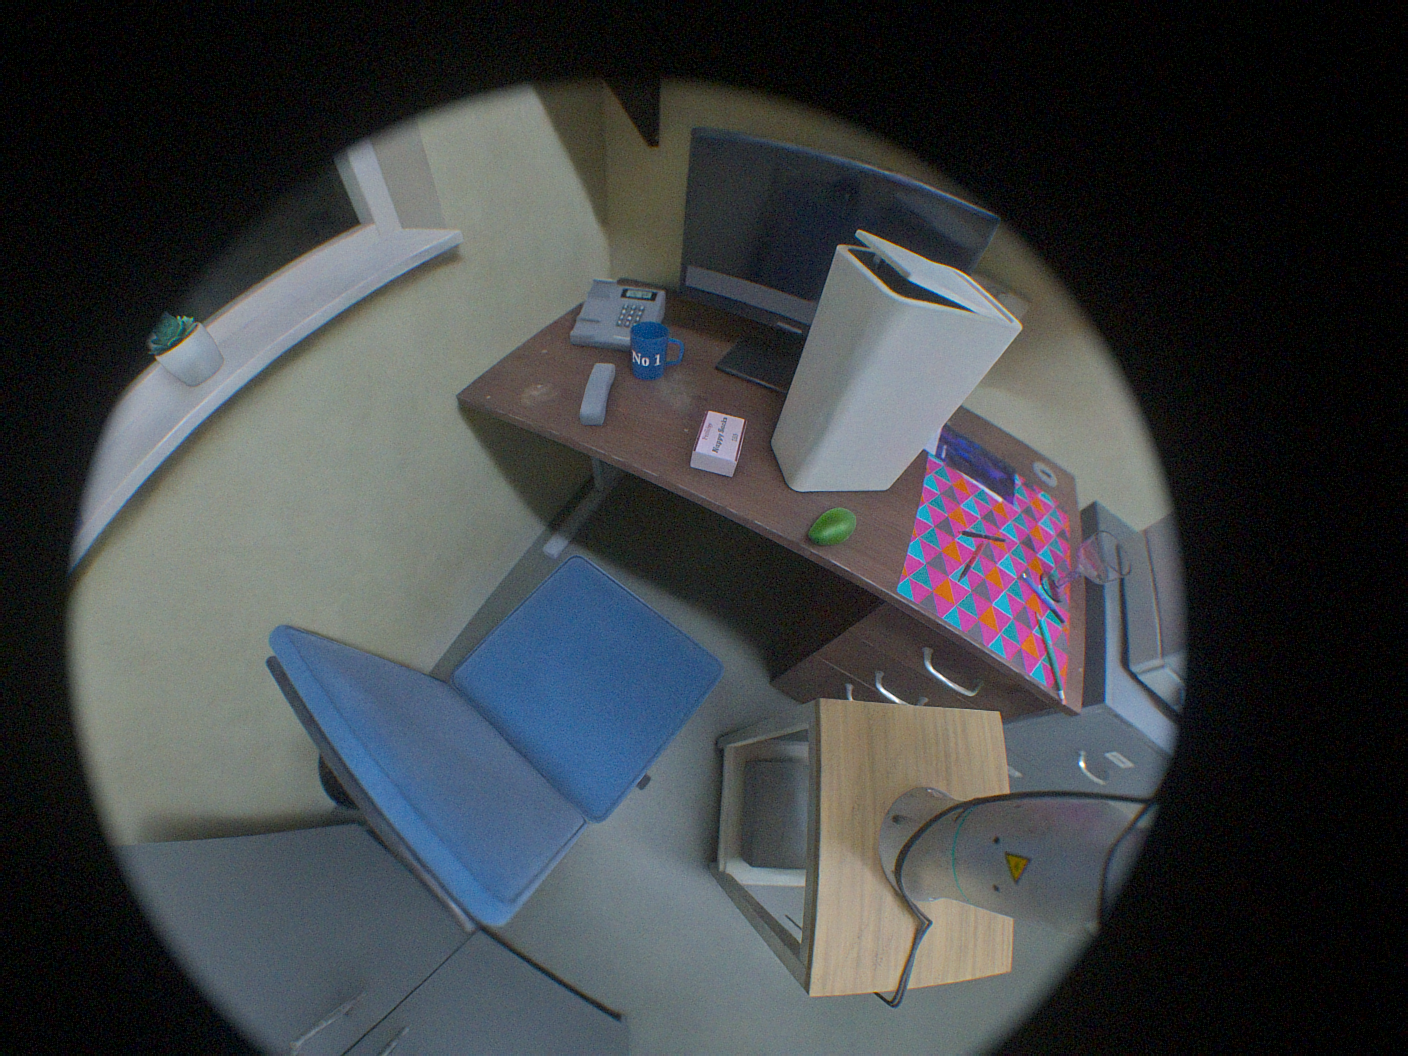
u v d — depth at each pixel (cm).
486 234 60.9
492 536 122.3
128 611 40.8
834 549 60.1
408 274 54.3
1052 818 24.8
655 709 77.2
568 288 88.7
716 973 93.6
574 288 90.4
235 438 45.8
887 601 58.9
